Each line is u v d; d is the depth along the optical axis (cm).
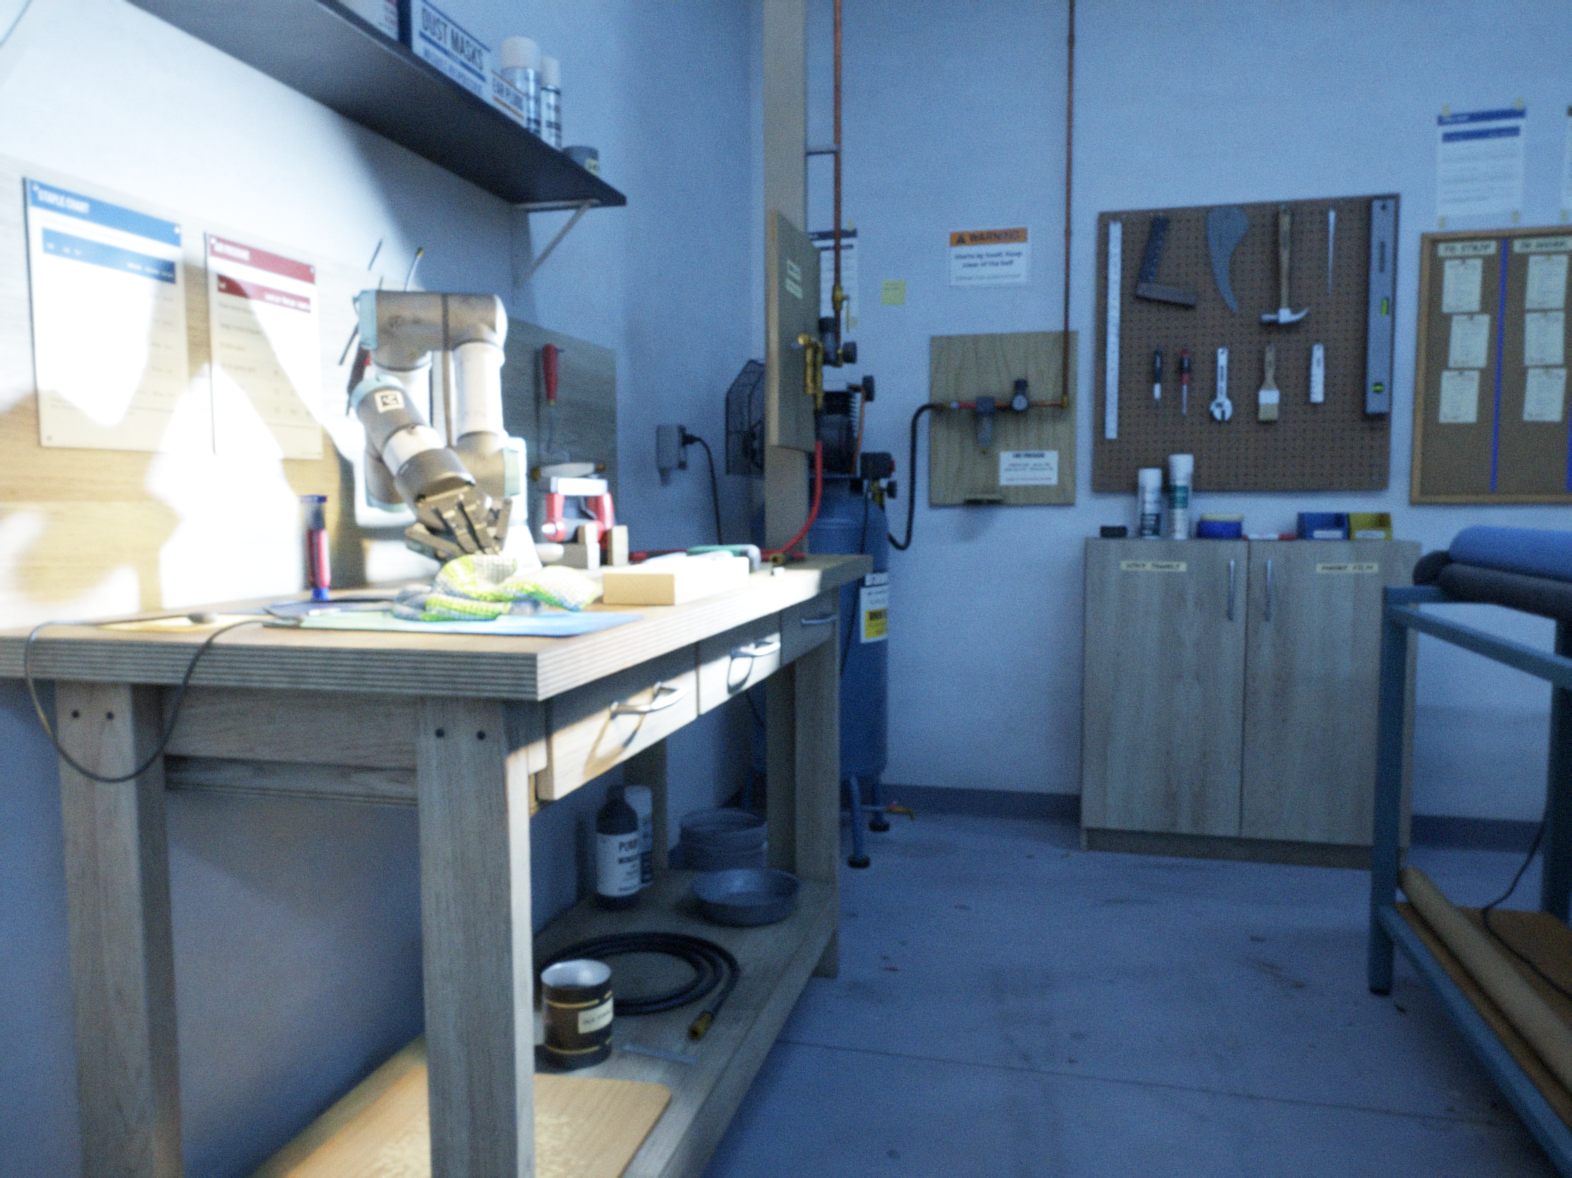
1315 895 294.6
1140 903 289.4
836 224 245.3
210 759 115.8
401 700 105.5
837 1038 217.7
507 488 140.0
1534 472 317.7
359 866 169.2
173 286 129.3
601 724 118.4
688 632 126.9
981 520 357.2
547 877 230.8
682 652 142.9
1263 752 314.1
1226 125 330.8
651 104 279.9
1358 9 320.0
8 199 109.6
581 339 242.4
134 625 110.4
